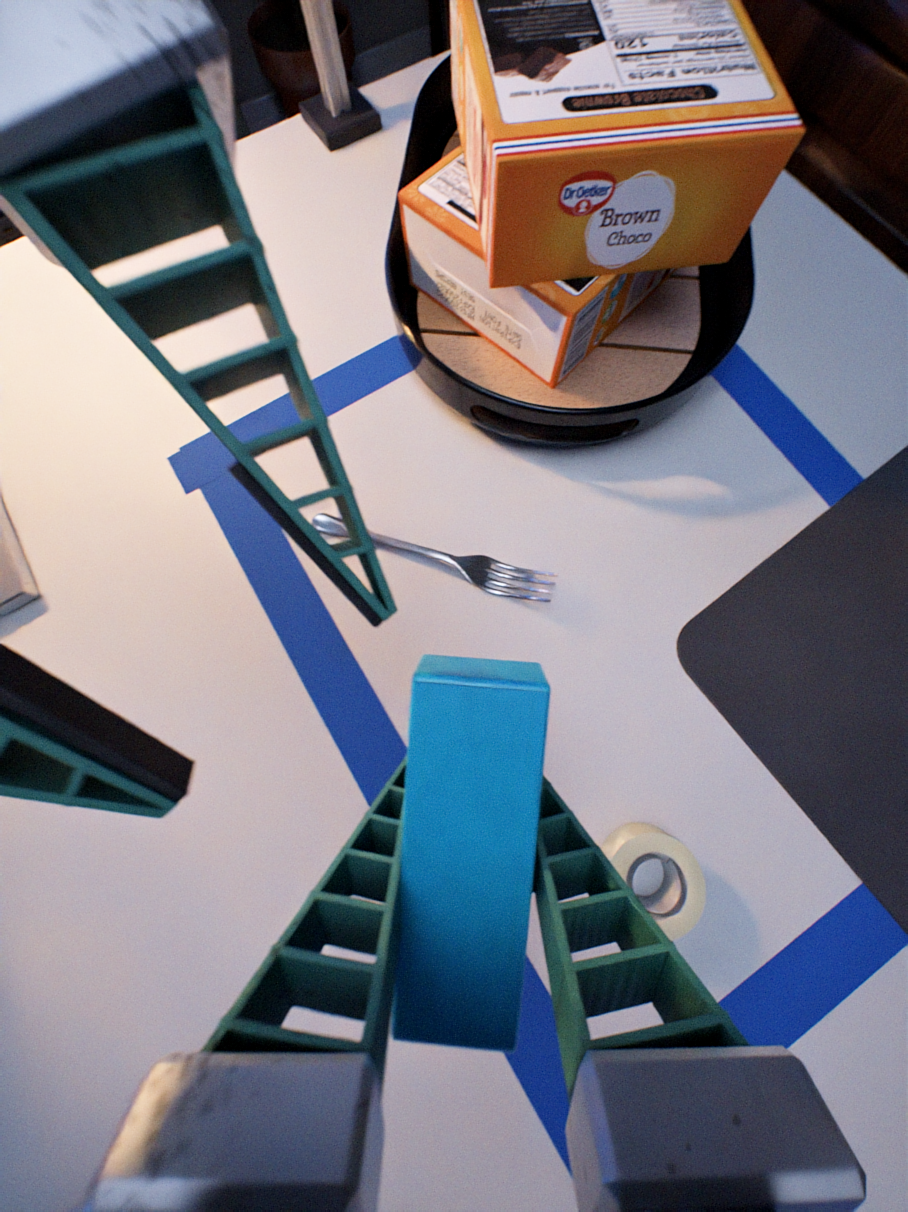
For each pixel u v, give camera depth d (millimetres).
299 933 67
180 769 64
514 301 259
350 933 73
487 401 257
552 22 205
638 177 195
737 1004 222
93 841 245
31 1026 223
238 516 293
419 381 317
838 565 275
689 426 305
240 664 268
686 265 241
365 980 61
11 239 1025
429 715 75
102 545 289
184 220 51
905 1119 209
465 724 74
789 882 236
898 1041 217
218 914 235
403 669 266
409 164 306
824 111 455
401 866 78
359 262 346
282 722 260
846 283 335
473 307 287
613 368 297
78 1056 220
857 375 314
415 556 284
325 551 60
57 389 320
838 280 336
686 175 196
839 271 338
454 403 280
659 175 195
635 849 223
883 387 312
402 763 106
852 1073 214
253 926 234
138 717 261
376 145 378
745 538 284
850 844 236
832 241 346
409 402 313
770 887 235
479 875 77
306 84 1055
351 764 253
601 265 234
